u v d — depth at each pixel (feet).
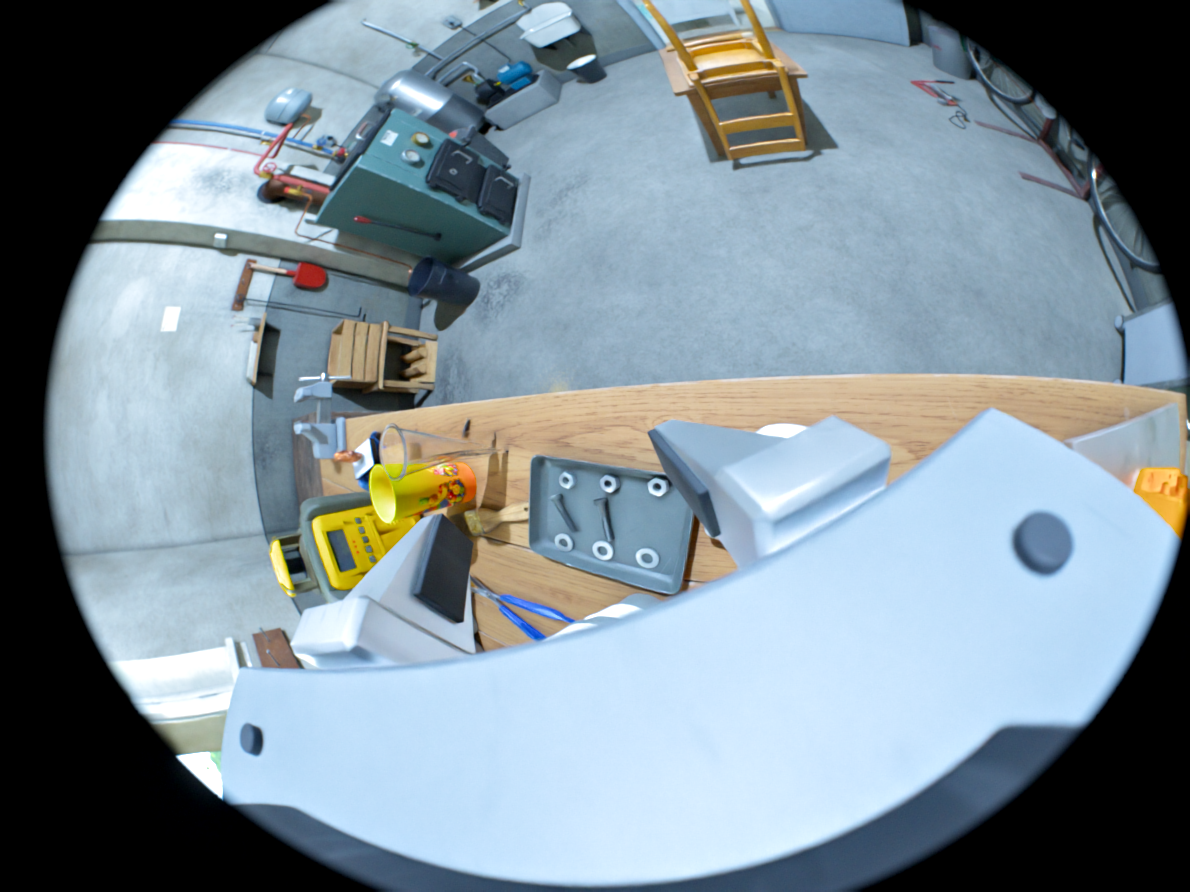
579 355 4.594
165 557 1.491
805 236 3.068
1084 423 0.328
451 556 0.216
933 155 1.837
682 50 1.408
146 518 1.452
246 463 3.486
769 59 1.317
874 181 2.466
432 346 6.264
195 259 1.859
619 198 4.209
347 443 2.300
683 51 1.423
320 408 2.228
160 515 1.752
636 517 1.030
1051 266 1.301
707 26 2.667
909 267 2.514
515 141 5.474
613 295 4.312
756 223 3.328
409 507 1.097
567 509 1.156
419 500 1.133
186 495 2.325
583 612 1.158
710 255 3.649
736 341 3.585
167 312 1.685
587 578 1.141
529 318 5.040
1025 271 1.614
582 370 4.575
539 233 4.963
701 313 3.759
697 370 3.820
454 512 1.507
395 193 3.139
